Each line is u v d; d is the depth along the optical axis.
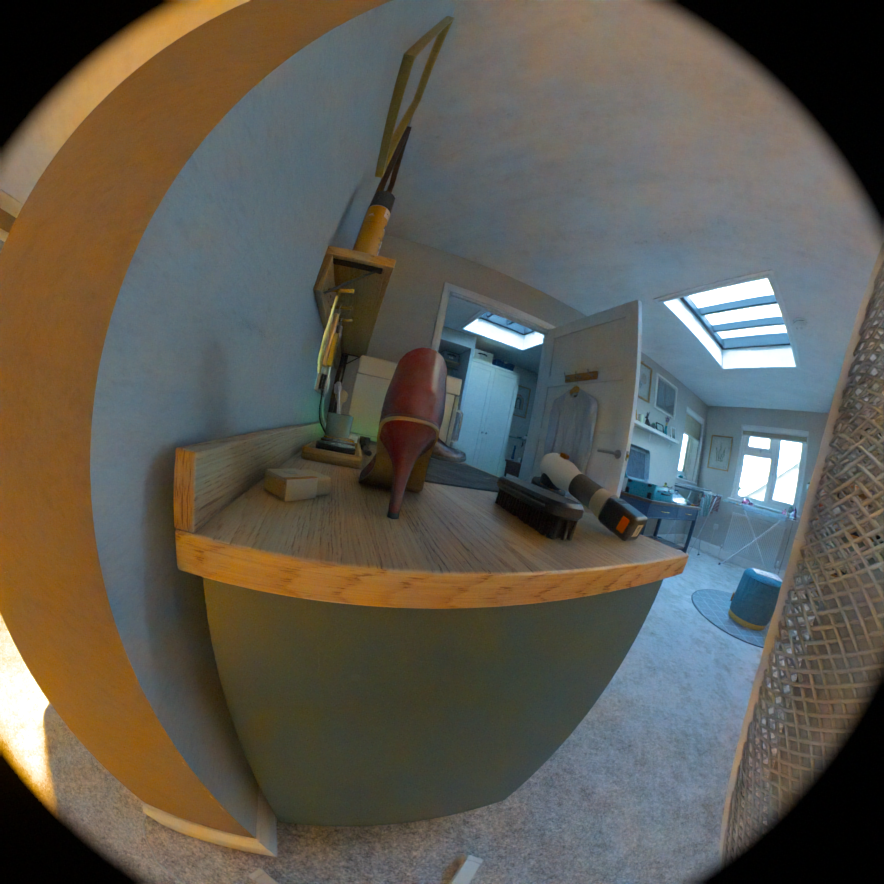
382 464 0.319
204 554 0.136
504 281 2.189
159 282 0.093
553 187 1.068
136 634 0.095
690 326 1.801
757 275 0.755
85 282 0.059
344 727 0.190
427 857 0.191
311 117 0.139
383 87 0.241
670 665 0.848
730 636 0.929
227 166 0.093
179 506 0.129
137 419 0.106
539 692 0.245
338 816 0.218
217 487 0.165
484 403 4.245
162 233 0.078
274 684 0.169
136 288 0.078
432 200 1.437
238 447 0.197
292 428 0.421
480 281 2.139
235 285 0.180
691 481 3.296
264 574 0.146
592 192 0.990
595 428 1.704
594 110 0.480
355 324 0.860
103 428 0.080
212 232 0.119
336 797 0.207
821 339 0.617
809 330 0.685
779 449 2.042
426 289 2.044
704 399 3.157
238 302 0.196
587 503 0.374
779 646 0.051
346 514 0.246
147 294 0.087
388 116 0.382
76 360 0.064
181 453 0.127
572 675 0.256
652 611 1.425
